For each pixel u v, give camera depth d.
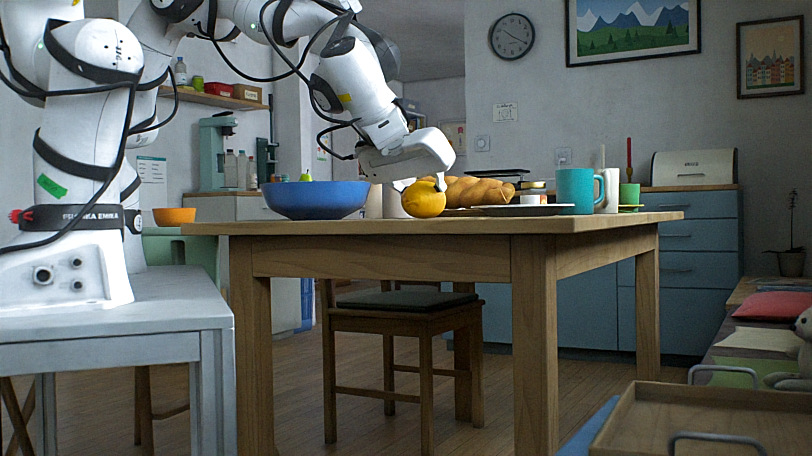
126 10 3.911
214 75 4.510
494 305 3.840
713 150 3.563
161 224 1.850
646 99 3.913
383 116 1.286
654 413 1.078
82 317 0.895
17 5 0.977
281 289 4.409
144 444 1.806
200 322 0.881
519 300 1.300
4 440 2.542
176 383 3.366
